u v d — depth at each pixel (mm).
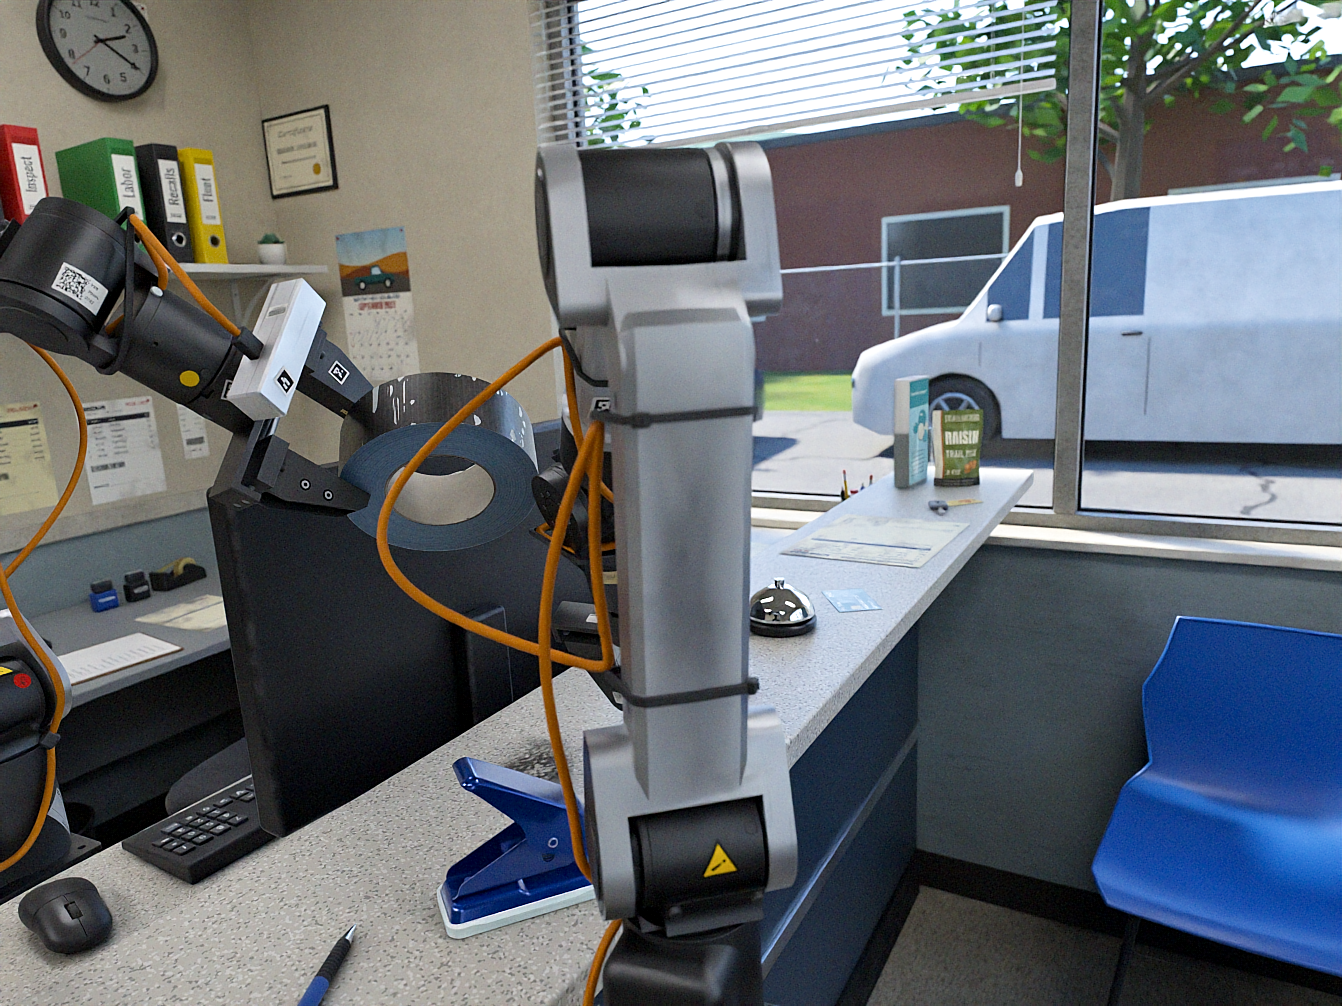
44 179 2103
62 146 2389
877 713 1872
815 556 1353
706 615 378
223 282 2810
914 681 2119
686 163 365
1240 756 1747
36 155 2085
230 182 2808
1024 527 2033
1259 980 1903
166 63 2612
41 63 2333
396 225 2697
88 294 508
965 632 2086
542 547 1061
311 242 2893
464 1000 508
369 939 563
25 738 645
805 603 1044
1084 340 1937
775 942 1440
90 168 2279
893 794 2021
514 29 2352
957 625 2092
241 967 544
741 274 363
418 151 2597
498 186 2482
